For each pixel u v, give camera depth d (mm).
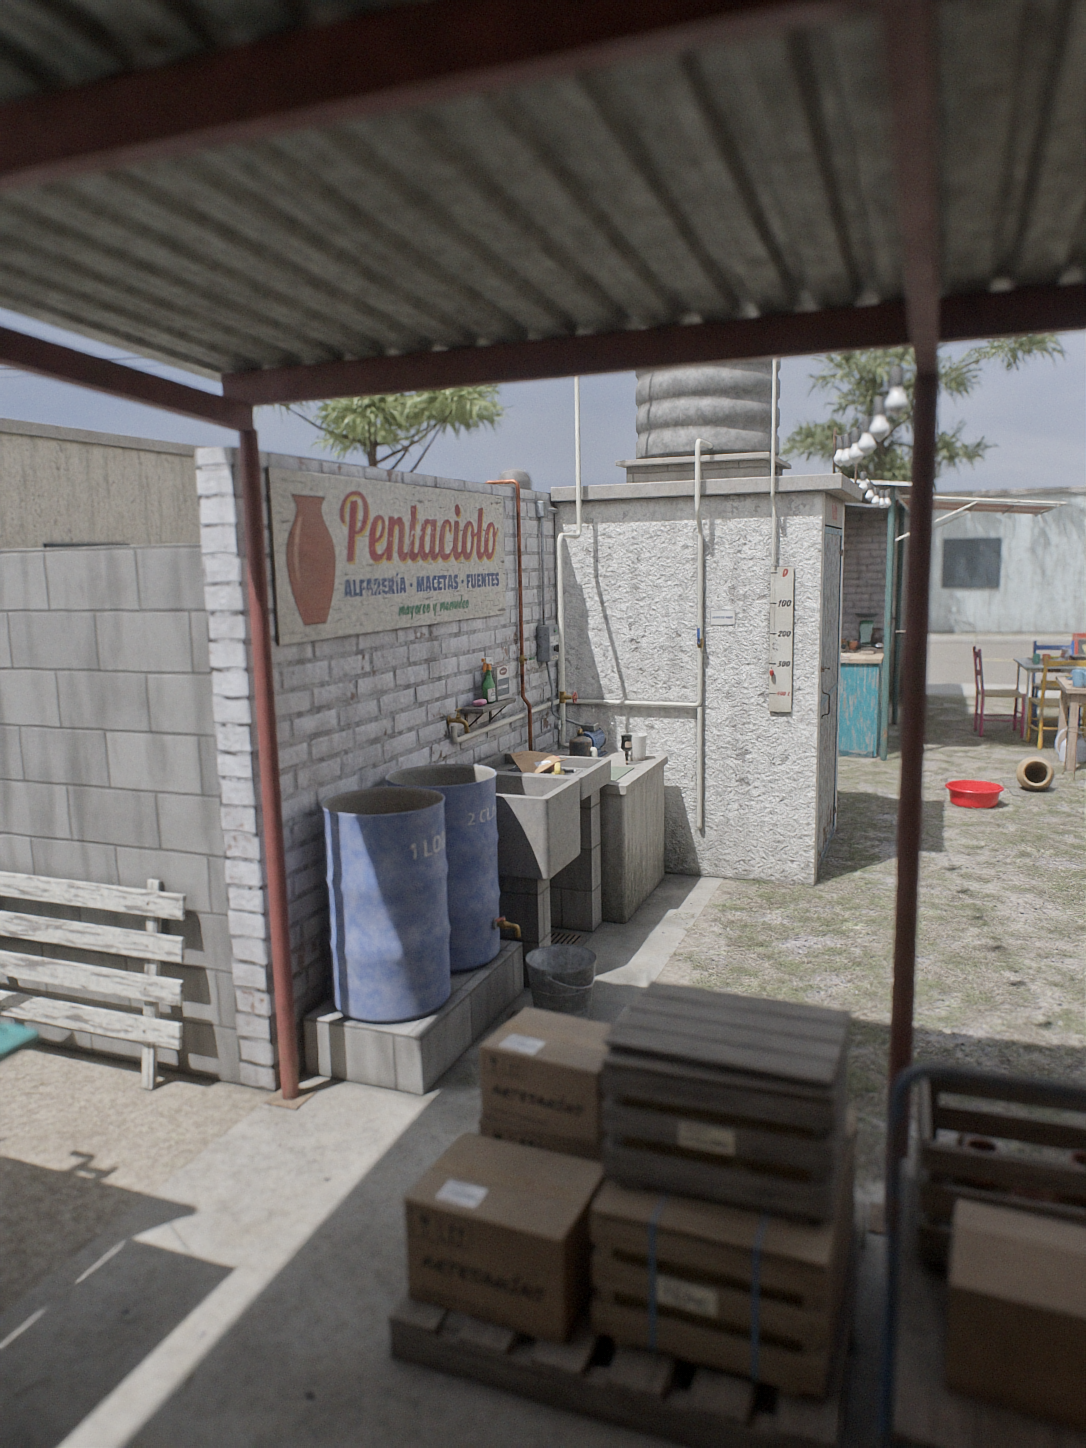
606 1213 2191
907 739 2552
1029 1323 1814
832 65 1439
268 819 3323
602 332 2692
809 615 5394
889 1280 1745
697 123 1574
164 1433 2159
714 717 5669
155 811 3546
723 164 1714
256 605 3211
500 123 1582
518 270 2306
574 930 5032
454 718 4664
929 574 2482
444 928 3663
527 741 5603
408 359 2892
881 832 6682
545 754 5003
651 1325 2186
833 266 2196
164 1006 3675
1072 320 2284
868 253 2178
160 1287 2597
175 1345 2403
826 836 6218
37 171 1517
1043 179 1761
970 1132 2490
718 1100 2155
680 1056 2210
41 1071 3732
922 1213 2256
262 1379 2297
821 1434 1997
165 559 3360
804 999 4201
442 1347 2291
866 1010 4070
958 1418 1837
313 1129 3309
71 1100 3524
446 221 2007
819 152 1687
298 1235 2788
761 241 2059
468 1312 2325
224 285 2339
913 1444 1800
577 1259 2284
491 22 1226
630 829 5118
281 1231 2806
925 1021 3982
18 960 3778
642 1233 2161
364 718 3996
